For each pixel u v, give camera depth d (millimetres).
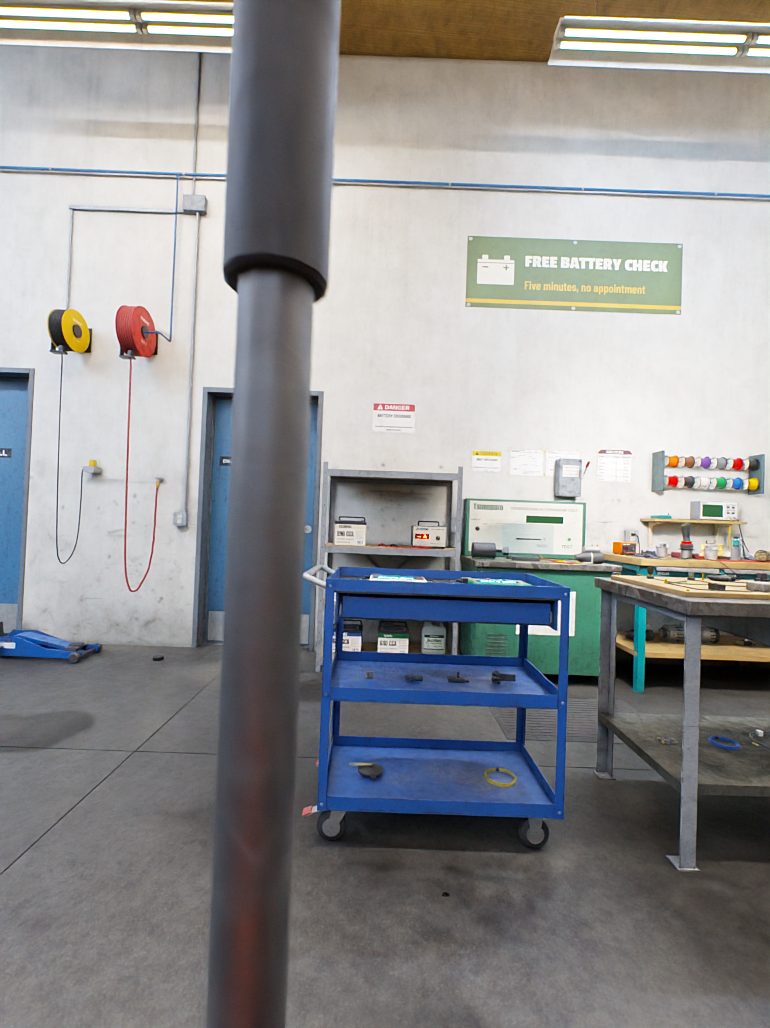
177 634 3773
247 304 106
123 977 1056
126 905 1252
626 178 3847
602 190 3797
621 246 3834
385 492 3797
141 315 3545
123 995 1017
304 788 1832
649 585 1727
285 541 106
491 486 3799
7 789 1753
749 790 1473
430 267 3831
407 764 1783
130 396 3519
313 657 3610
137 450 3800
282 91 102
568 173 3847
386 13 3539
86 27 2978
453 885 1364
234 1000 102
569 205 3842
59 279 3824
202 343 3816
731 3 3389
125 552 3517
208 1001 105
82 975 1058
